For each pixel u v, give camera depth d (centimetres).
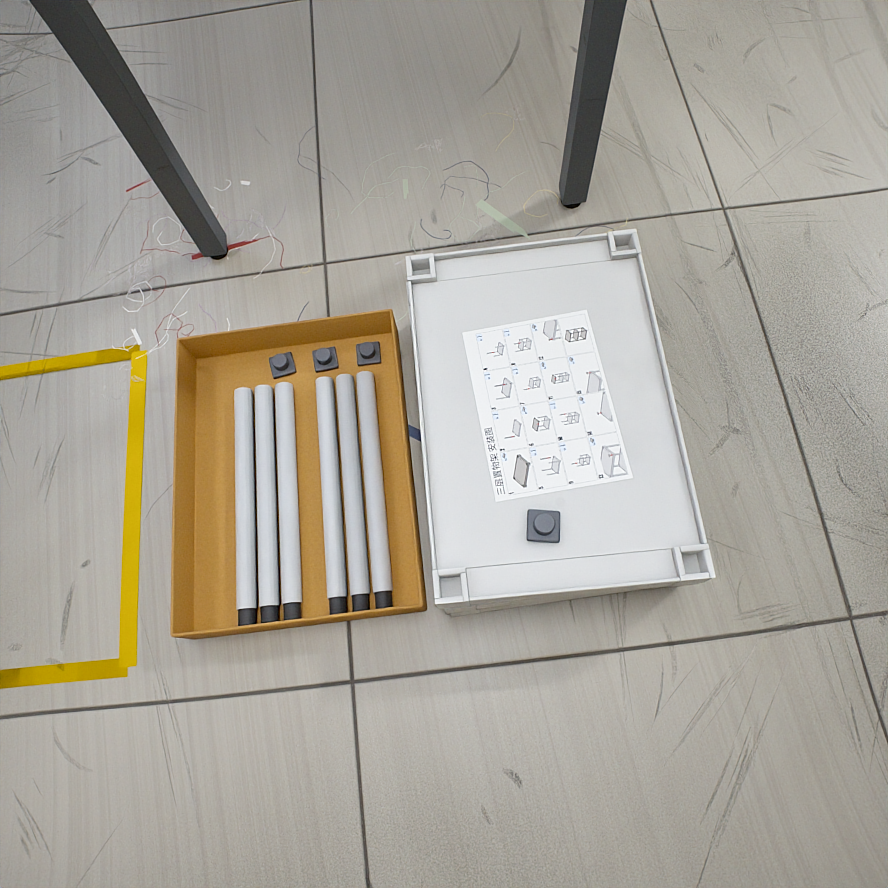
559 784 71.3
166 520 84.8
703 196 94.9
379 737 74.3
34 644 80.7
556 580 64.7
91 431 89.9
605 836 69.2
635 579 64.2
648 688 73.9
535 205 96.5
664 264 91.6
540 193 97.2
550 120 101.7
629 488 67.2
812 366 85.1
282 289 95.1
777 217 93.0
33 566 84.1
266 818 72.3
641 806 69.9
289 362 89.7
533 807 70.7
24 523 86.2
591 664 75.2
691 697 73.2
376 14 112.8
